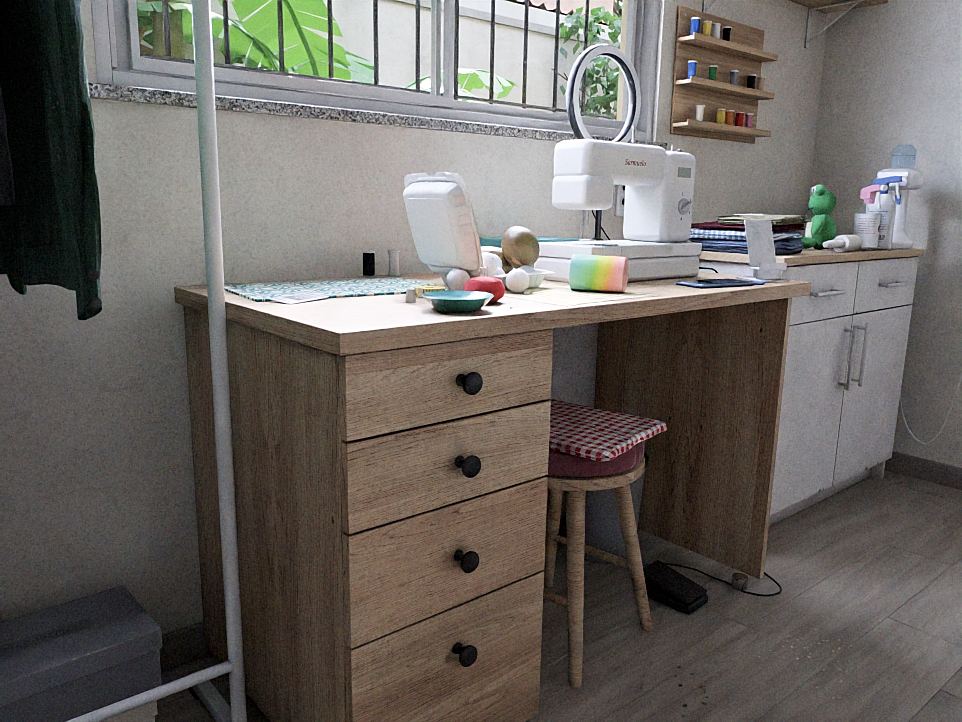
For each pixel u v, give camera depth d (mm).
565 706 1416
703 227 2079
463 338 1065
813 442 2198
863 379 2351
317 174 1537
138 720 1234
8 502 1274
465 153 1770
